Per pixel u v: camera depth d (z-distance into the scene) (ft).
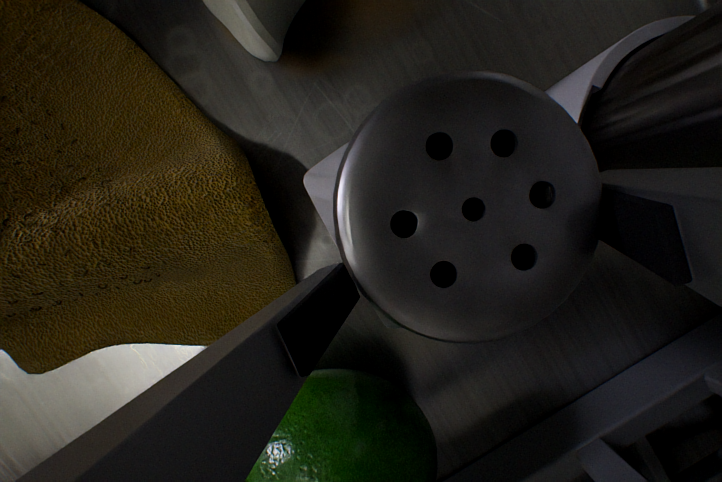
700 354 0.457
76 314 0.464
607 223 0.185
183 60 0.459
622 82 0.315
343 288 0.259
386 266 0.165
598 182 0.167
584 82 0.345
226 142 0.415
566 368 0.502
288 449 0.335
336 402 0.359
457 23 0.468
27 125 0.445
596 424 0.448
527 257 0.218
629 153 0.304
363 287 0.168
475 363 0.497
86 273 0.352
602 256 0.494
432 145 0.425
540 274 0.168
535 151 0.164
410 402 0.395
